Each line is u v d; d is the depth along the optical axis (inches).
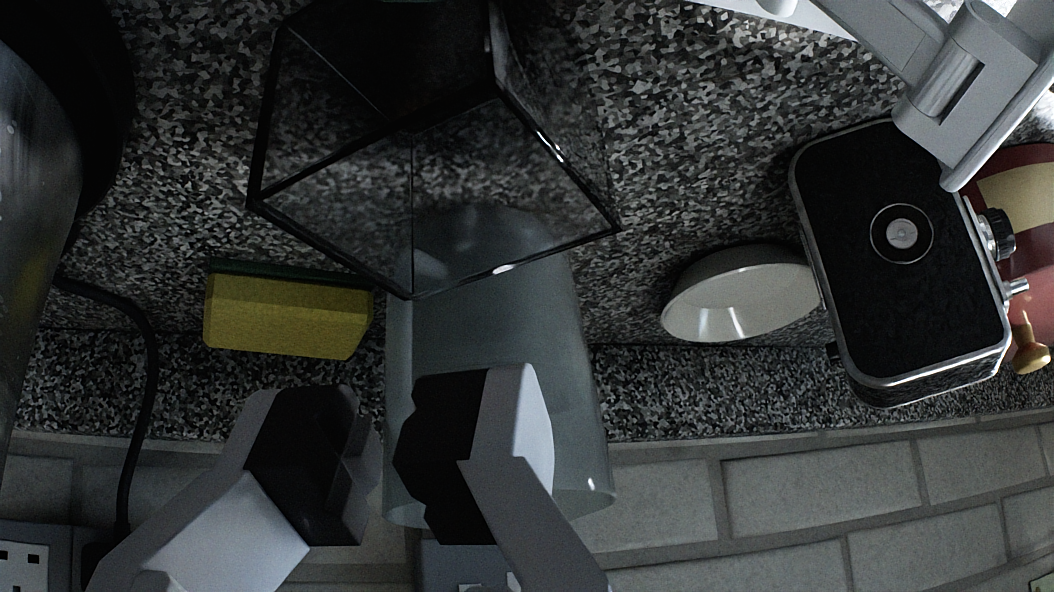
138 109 9.27
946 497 21.55
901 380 9.41
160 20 7.84
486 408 3.21
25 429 14.30
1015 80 5.21
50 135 6.97
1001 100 5.47
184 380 15.80
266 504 3.35
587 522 18.12
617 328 18.45
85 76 7.77
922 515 21.00
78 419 14.58
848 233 10.57
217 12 7.93
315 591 15.56
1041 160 11.32
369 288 14.74
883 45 6.25
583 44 9.28
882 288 10.00
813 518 19.75
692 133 11.26
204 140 10.18
